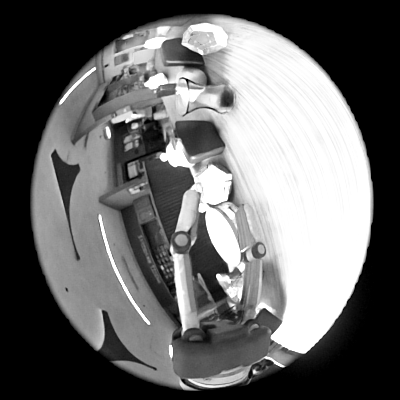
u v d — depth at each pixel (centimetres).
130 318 131.5
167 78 31.5
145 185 217.1
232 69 9.4
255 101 10.3
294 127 7.5
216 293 223.3
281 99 7.0
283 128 8.9
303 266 10.2
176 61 9.4
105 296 107.1
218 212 23.4
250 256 7.0
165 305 340.4
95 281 103.8
